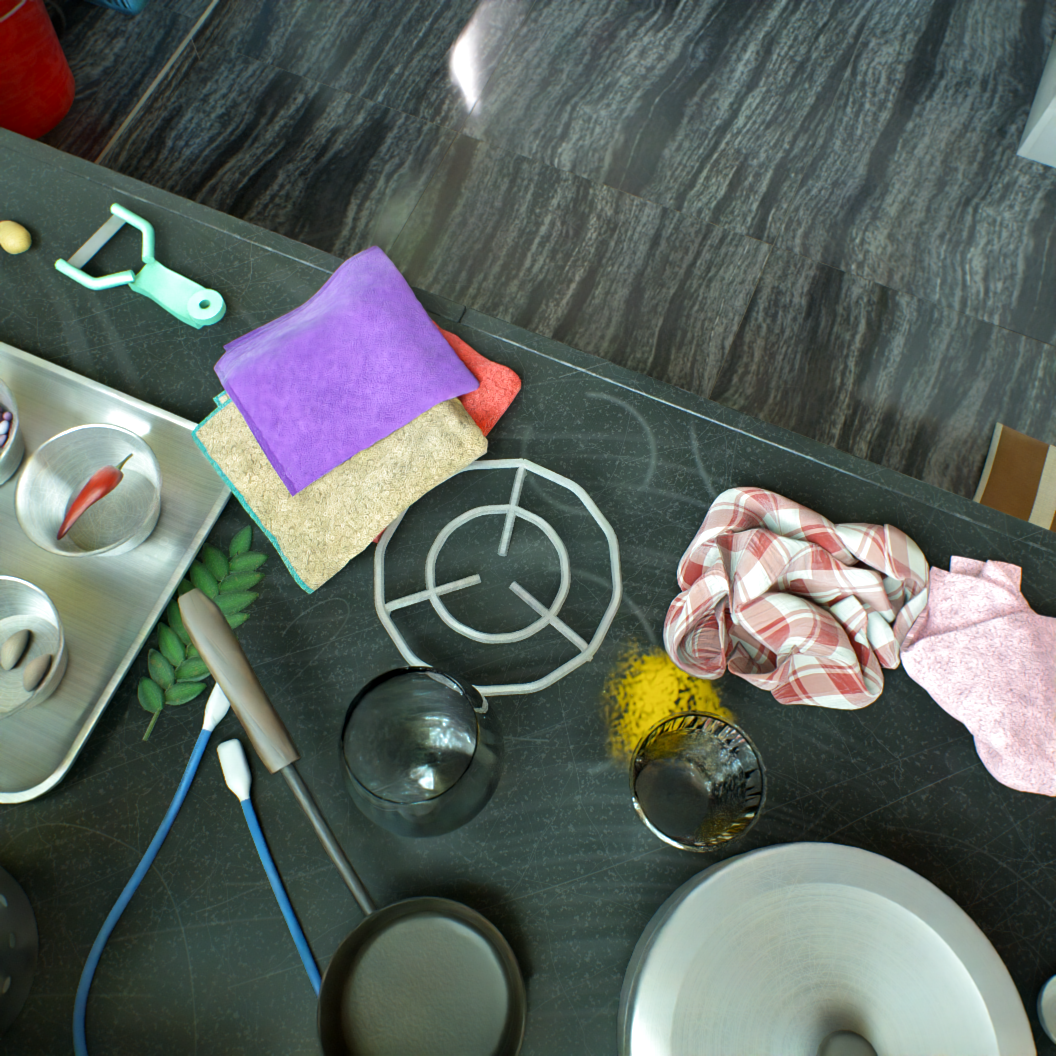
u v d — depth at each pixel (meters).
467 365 0.673
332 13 1.886
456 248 1.704
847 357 1.636
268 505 0.636
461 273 1.686
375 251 0.699
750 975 0.493
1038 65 1.857
